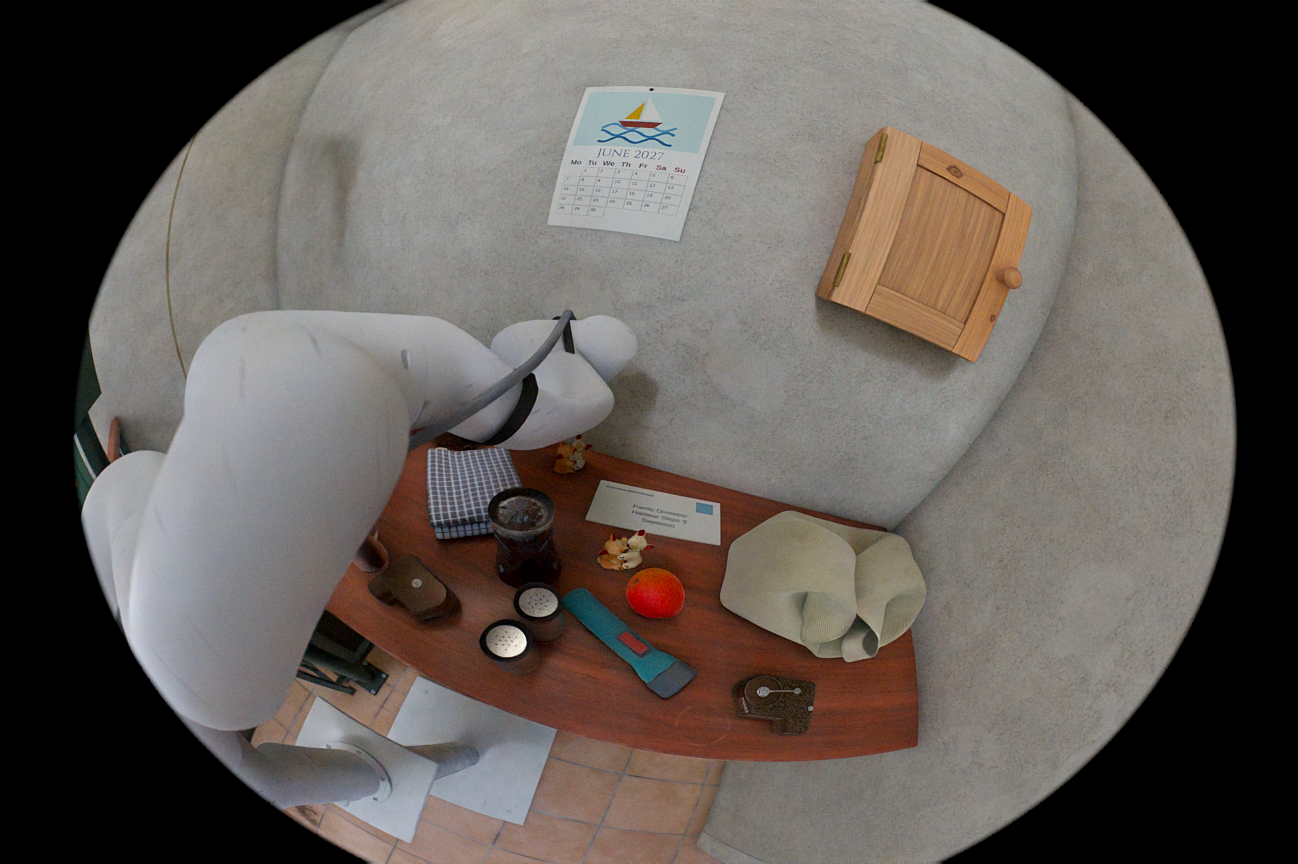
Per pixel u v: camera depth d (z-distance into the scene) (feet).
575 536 1.666
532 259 1.610
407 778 0.502
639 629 1.283
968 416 1.523
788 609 1.256
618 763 1.972
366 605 1.006
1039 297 0.971
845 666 1.179
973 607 1.083
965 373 1.396
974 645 0.921
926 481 1.849
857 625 1.254
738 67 0.716
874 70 0.500
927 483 1.855
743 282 1.476
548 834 0.953
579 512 1.813
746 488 2.222
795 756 0.761
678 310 1.636
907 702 0.946
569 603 1.236
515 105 0.993
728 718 0.943
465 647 1.019
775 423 1.890
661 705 0.977
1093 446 0.682
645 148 1.128
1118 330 0.495
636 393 1.984
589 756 2.001
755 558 1.487
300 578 0.196
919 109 0.596
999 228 0.727
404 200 1.438
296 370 0.189
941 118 0.578
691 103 0.920
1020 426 1.212
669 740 0.836
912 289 1.054
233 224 0.996
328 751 0.352
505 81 0.859
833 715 0.938
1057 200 0.535
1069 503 0.761
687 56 0.704
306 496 0.204
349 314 0.404
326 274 1.894
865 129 0.808
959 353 1.118
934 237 0.886
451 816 0.834
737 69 0.727
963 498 1.540
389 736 1.479
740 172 1.138
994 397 1.401
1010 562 0.995
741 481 2.196
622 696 0.991
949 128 0.604
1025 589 0.821
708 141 1.054
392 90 0.763
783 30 0.435
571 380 0.979
